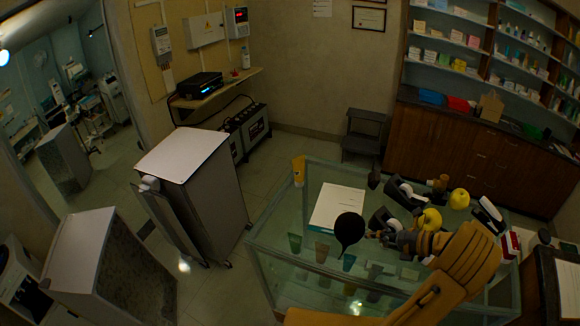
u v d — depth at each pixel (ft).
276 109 9.347
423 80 6.178
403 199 2.312
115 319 2.467
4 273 1.208
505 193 5.533
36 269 2.072
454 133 5.448
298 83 8.209
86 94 12.361
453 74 5.585
